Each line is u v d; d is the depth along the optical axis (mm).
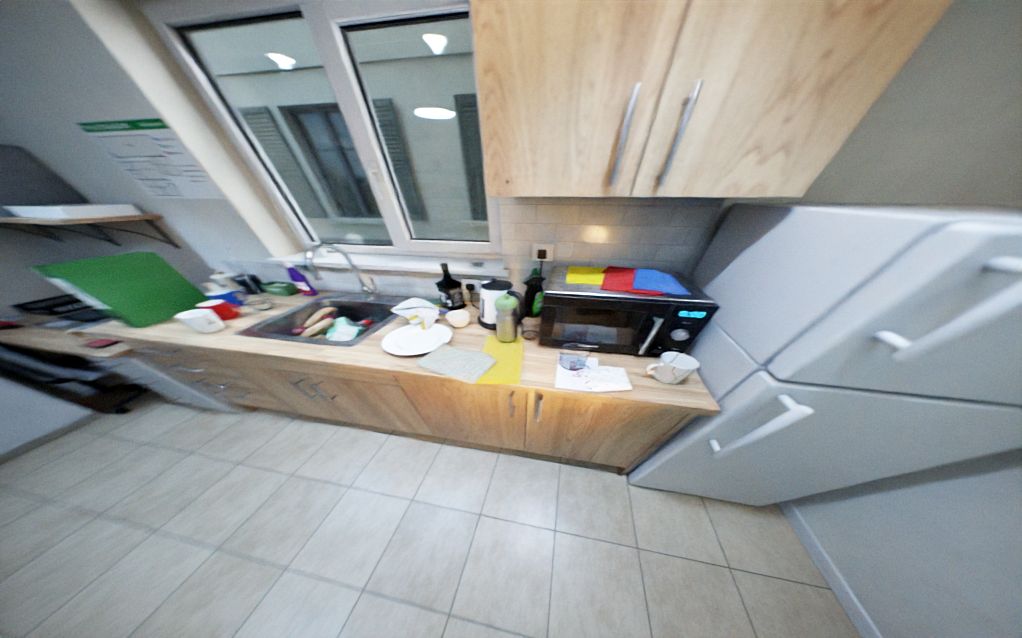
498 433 1080
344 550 962
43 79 823
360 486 1170
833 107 396
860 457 639
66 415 1390
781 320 502
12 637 775
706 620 805
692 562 931
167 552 957
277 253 1238
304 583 882
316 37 747
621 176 511
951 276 304
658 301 646
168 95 847
